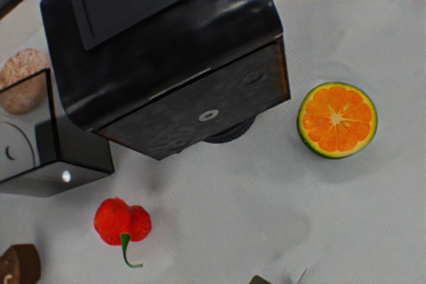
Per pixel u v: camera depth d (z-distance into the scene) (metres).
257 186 0.273
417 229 0.238
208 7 0.138
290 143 0.274
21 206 0.323
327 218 0.255
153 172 0.296
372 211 0.248
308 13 0.294
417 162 0.247
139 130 0.178
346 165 0.260
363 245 0.245
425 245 0.234
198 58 0.141
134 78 0.142
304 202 0.262
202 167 0.287
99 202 0.303
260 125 0.283
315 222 0.257
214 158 0.286
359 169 0.257
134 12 0.146
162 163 0.296
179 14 0.141
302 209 0.261
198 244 0.274
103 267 0.289
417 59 0.263
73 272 0.294
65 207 0.310
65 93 0.146
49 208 0.314
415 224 0.239
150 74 0.142
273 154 0.275
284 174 0.270
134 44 0.143
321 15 0.291
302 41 0.290
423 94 0.256
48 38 0.156
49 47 0.155
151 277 0.277
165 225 0.284
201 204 0.280
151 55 0.140
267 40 0.144
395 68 0.266
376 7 0.280
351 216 0.251
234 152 0.283
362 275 0.240
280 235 0.261
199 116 0.192
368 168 0.255
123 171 0.303
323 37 0.286
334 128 0.241
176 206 0.285
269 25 0.137
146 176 0.297
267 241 0.262
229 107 0.197
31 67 0.339
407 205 0.243
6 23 0.385
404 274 0.233
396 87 0.263
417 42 0.266
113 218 0.251
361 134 0.236
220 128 0.223
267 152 0.277
